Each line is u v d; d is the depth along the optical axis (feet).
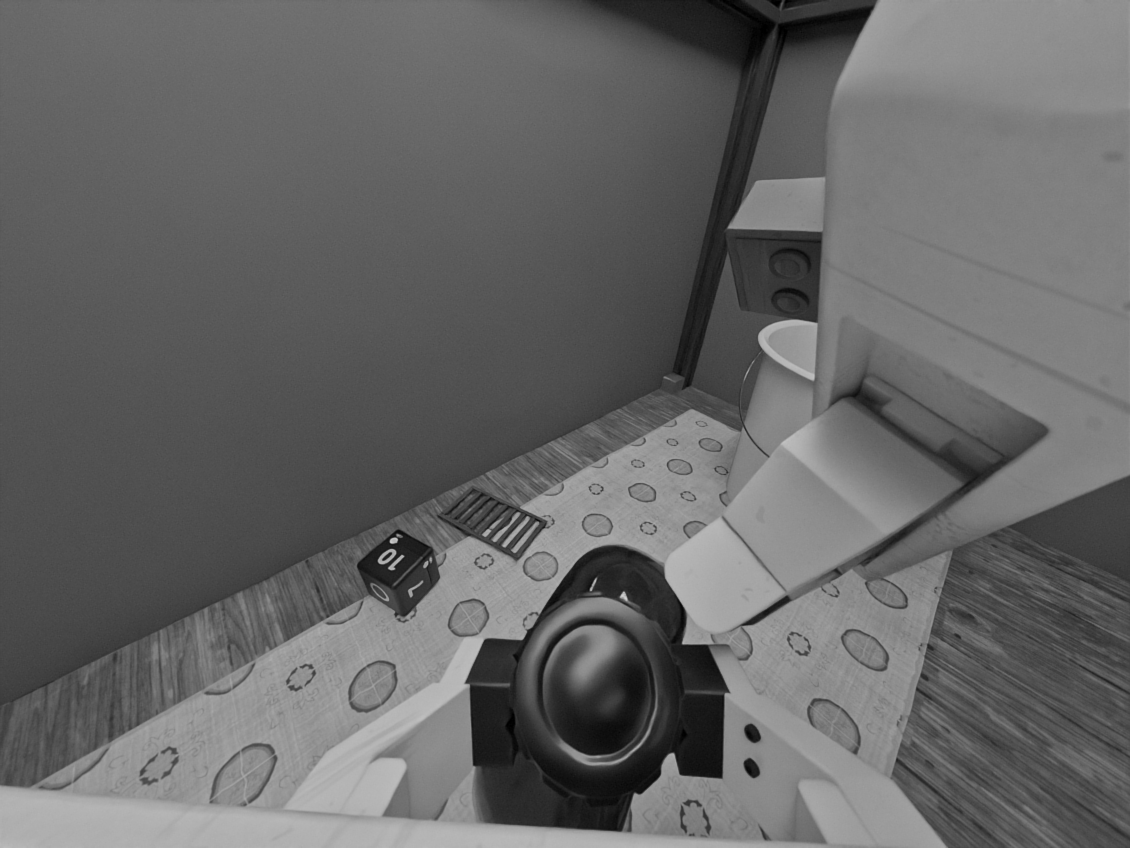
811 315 0.436
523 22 1.216
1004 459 0.174
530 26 1.234
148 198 0.872
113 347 0.944
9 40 0.677
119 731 1.090
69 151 0.773
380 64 1.034
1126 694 1.302
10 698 1.126
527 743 0.203
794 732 0.196
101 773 1.011
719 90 1.942
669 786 1.051
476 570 1.587
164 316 0.980
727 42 1.829
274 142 0.968
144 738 1.077
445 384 1.657
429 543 1.693
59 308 0.858
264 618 1.382
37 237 0.795
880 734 1.174
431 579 1.480
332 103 1.006
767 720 0.205
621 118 1.629
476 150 1.301
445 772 0.223
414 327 1.445
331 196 1.096
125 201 0.852
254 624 1.363
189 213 0.926
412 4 1.020
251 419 1.221
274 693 1.187
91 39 0.732
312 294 1.176
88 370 0.933
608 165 1.697
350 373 1.364
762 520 0.234
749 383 2.714
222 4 0.816
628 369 2.585
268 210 1.020
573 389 2.281
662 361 2.849
